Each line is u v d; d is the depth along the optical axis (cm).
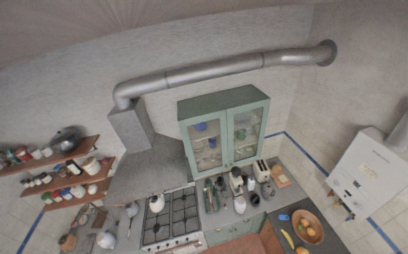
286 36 108.0
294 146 158.8
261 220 166.3
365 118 81.3
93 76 92.6
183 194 171.4
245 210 147.5
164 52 95.6
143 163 108.2
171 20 82.6
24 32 22.6
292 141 160.8
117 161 139.2
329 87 102.9
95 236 142.7
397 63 59.8
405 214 63.8
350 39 80.5
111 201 98.6
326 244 111.2
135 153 110.6
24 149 94.5
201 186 178.5
